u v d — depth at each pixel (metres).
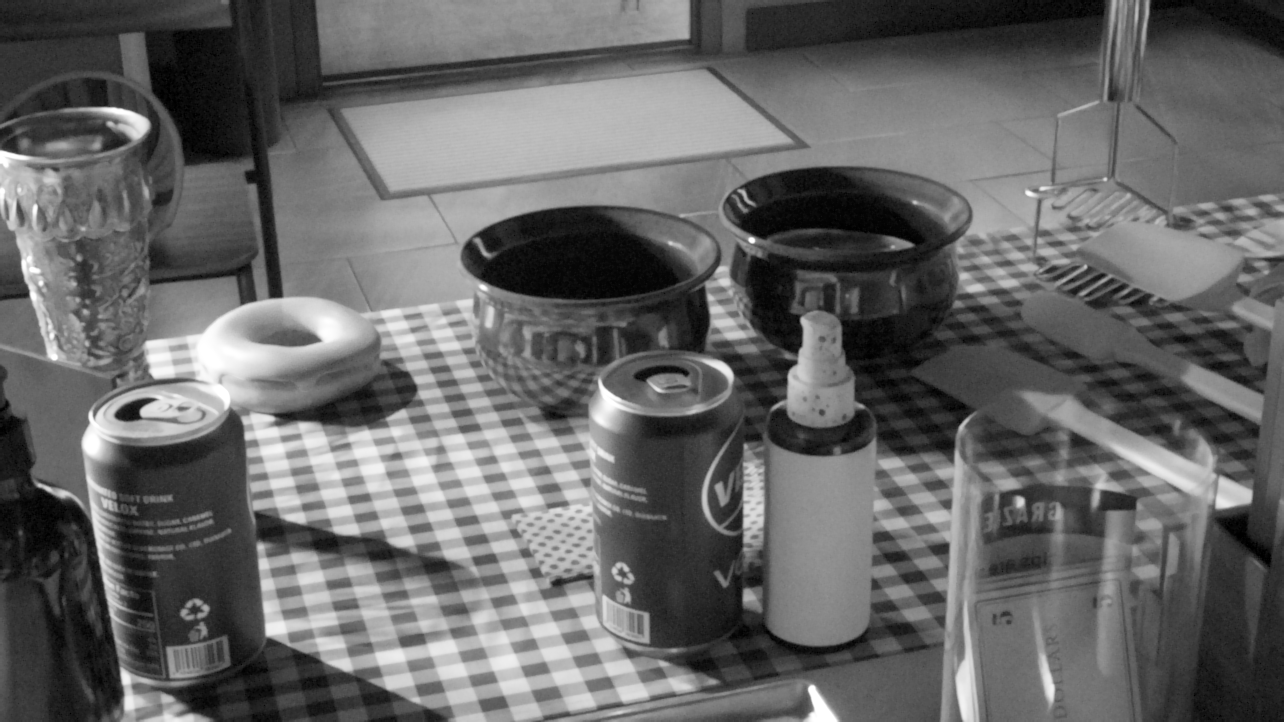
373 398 1.100
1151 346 1.079
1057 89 4.447
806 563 0.846
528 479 1.014
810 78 4.546
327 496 1.001
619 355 1.038
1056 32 4.847
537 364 1.043
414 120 4.301
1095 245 1.161
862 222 1.196
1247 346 1.136
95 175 0.907
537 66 4.645
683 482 0.821
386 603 0.910
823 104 4.375
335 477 1.019
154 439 0.796
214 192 2.622
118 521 0.810
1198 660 0.819
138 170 0.926
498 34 4.605
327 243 3.687
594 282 1.153
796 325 1.100
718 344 1.156
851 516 0.839
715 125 4.239
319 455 1.041
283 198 3.904
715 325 1.180
